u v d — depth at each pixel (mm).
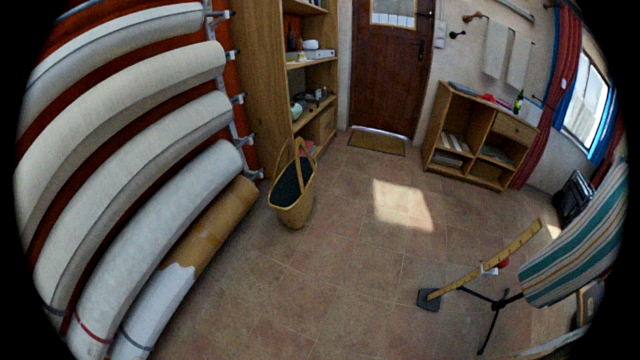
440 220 1041
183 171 590
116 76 204
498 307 403
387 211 1138
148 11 183
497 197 1130
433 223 1030
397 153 1638
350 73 1642
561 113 462
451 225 999
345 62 1486
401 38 1239
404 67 1423
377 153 1655
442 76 1180
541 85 582
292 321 647
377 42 1364
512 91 853
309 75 1543
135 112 310
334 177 1410
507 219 933
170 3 297
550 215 789
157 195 484
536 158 845
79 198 156
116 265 259
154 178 426
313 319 657
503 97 949
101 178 233
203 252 659
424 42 1158
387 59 1442
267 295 744
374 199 1224
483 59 820
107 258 246
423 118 1522
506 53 685
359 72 1645
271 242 987
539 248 617
